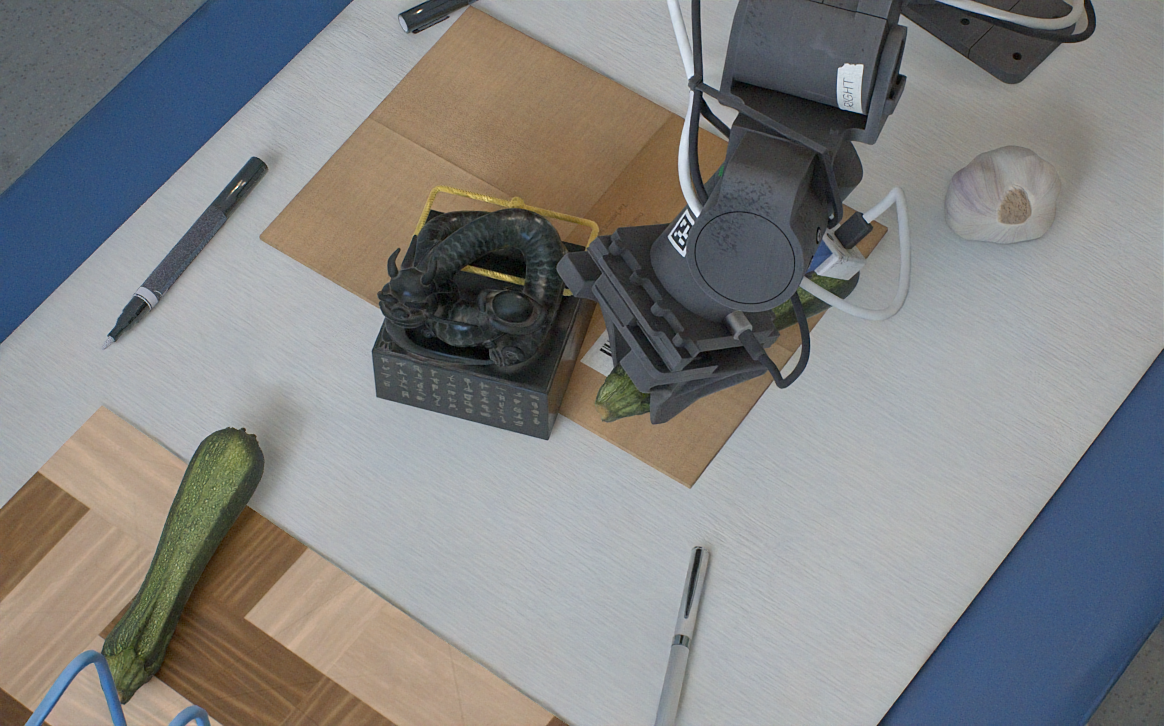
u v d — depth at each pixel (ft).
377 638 4.952
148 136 5.574
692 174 4.536
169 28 8.326
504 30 5.686
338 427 5.195
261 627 4.962
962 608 5.000
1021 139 5.562
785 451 5.173
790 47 4.414
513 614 4.990
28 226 5.455
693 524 5.090
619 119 5.565
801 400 5.232
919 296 5.359
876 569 5.042
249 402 5.223
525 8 5.733
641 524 5.089
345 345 5.292
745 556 5.055
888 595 5.014
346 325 5.316
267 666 4.921
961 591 5.018
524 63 5.640
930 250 5.416
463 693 4.896
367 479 5.136
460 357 5.046
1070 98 5.619
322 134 5.558
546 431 5.139
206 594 4.997
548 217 5.437
